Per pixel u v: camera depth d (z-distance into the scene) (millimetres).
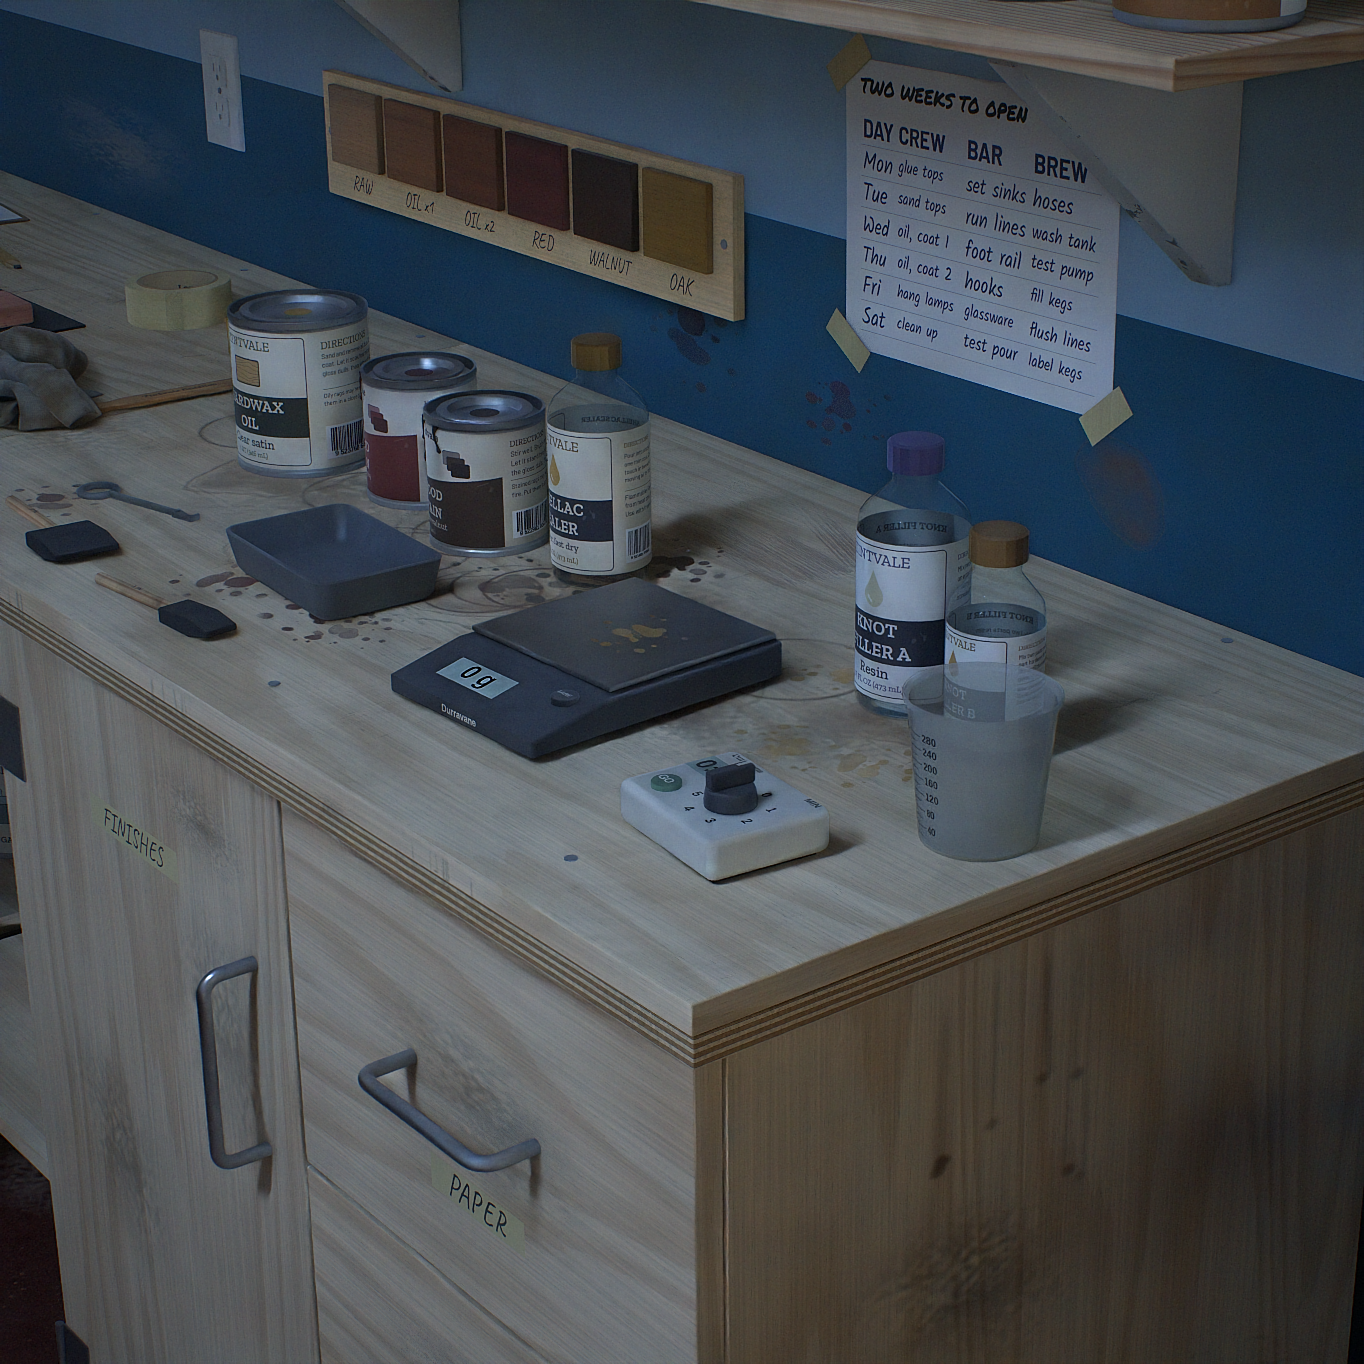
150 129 2966
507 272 2480
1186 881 1631
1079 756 1679
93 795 1982
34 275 2816
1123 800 1620
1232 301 1805
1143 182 1722
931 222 2016
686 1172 1461
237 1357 2019
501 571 1992
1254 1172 1762
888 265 2065
